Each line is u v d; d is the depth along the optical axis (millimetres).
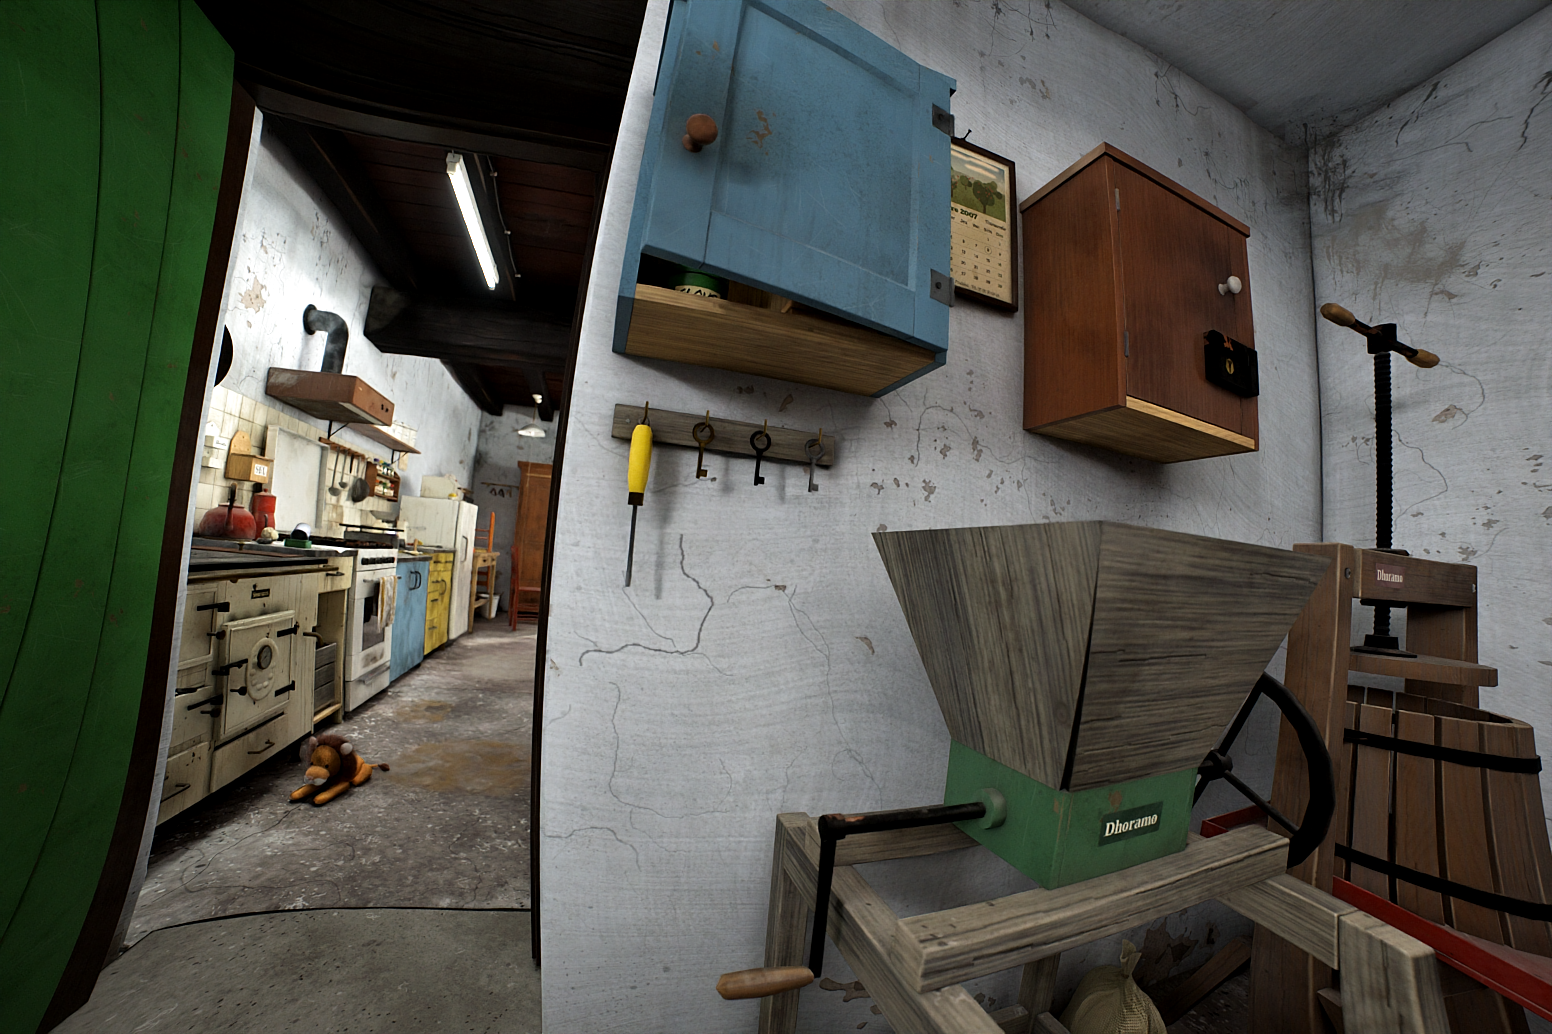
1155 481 1100
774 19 571
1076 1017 901
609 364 761
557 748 723
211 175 890
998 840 573
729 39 534
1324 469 1347
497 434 7259
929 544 630
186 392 936
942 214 691
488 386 6246
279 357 2376
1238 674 530
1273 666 1257
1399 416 1188
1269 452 1264
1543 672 979
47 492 684
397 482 4161
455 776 2038
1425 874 750
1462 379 1098
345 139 2171
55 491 693
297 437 2570
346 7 868
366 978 967
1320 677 781
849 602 865
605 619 752
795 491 843
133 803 907
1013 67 1030
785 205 572
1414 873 755
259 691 1532
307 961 986
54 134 680
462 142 1145
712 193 527
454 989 978
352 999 916
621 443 764
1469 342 1095
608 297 762
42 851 756
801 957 720
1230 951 848
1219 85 1248
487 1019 921
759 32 557
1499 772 738
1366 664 834
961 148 948
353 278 3012
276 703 1635
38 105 670
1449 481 1100
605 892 734
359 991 935
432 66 981
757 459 783
